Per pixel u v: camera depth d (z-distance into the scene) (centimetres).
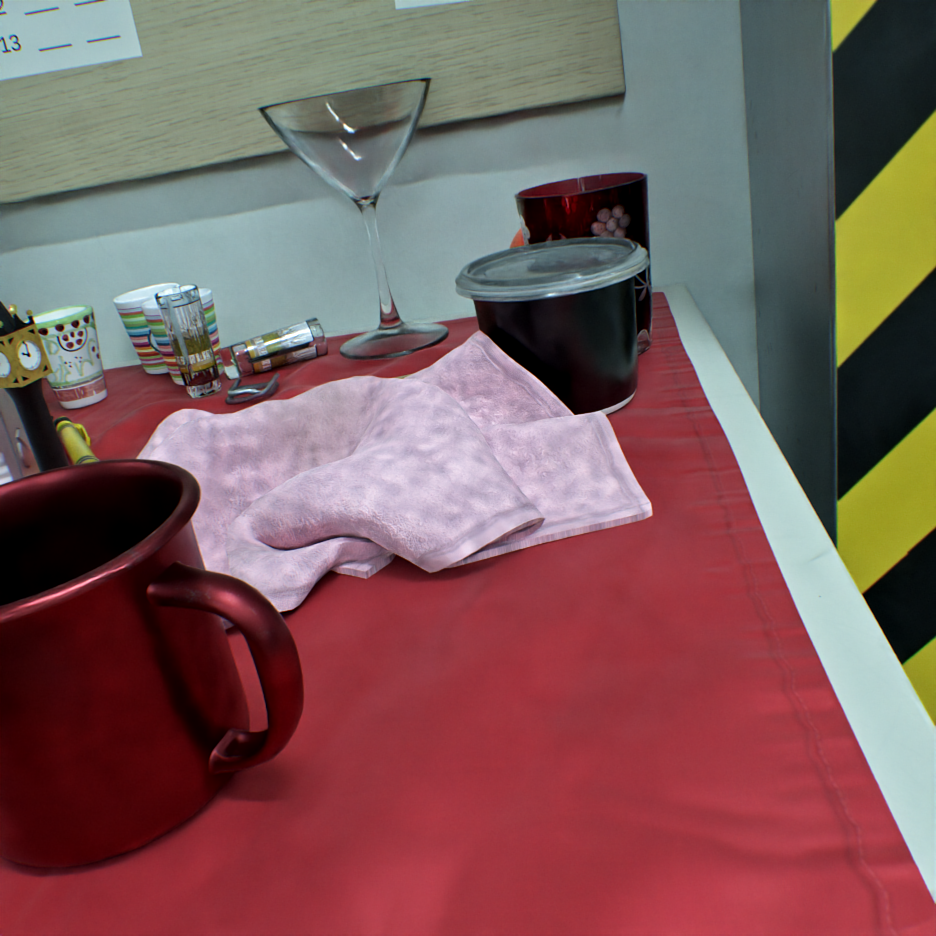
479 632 29.2
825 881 18.6
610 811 21.3
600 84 60.7
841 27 40.4
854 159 42.7
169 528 21.3
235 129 64.2
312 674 28.6
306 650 29.9
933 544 50.6
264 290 70.7
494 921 19.1
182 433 35.9
